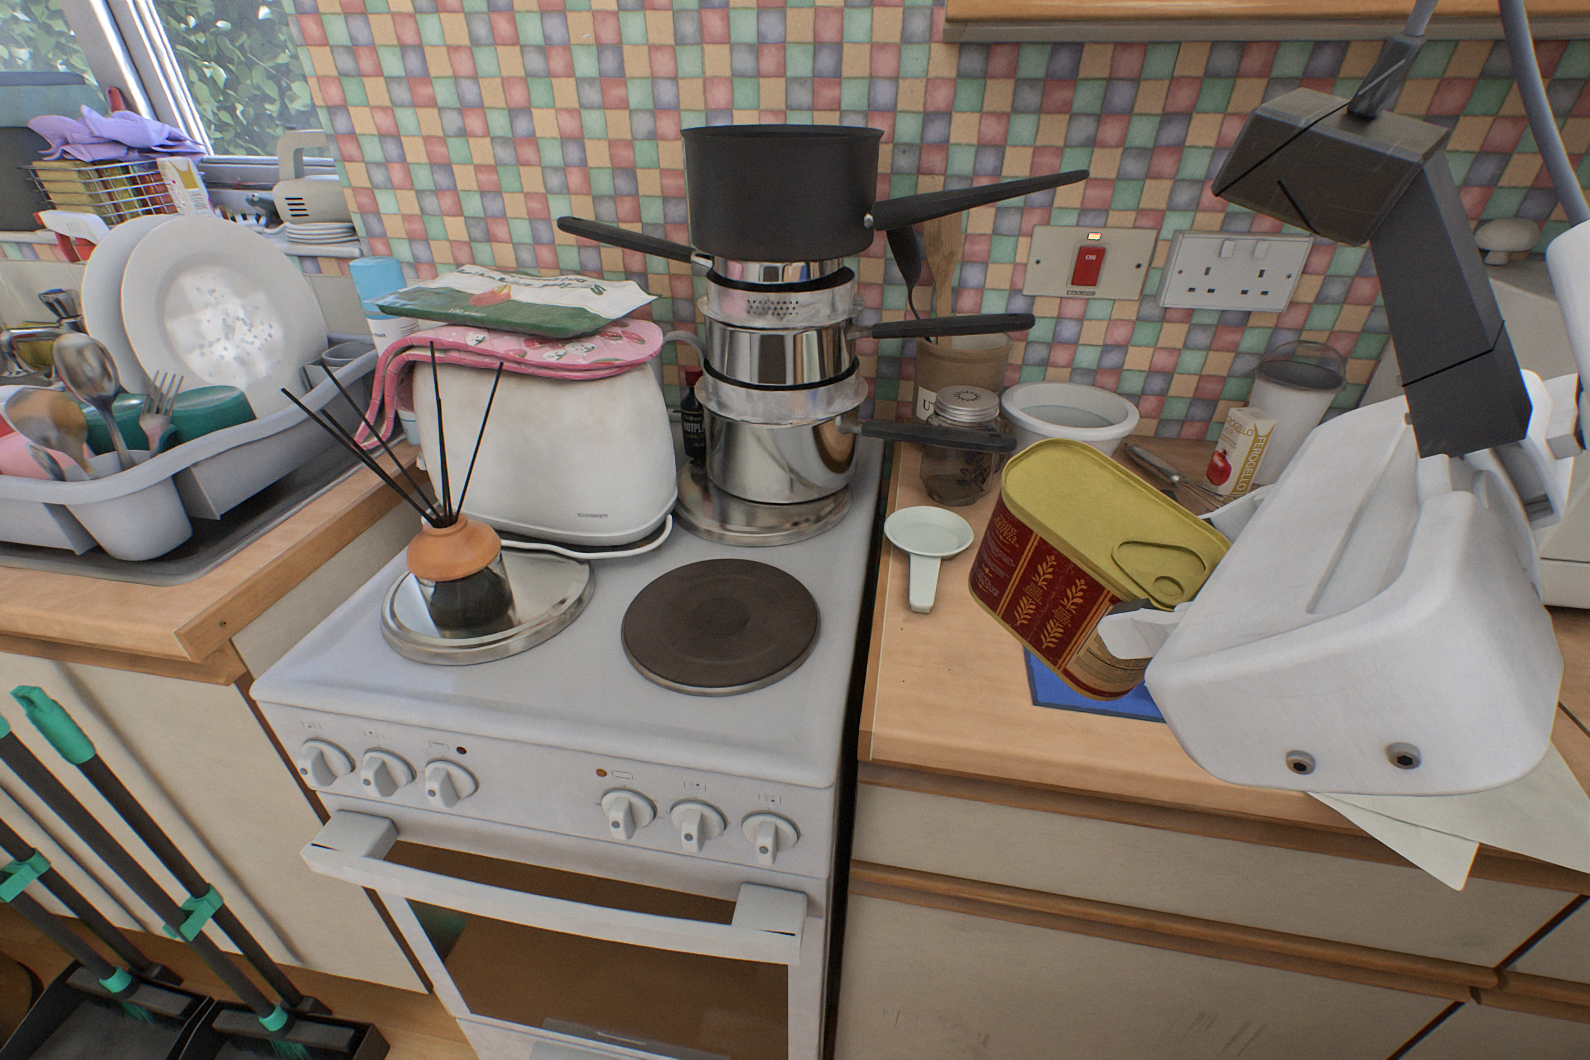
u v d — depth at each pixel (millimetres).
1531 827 472
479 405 667
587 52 846
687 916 666
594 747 532
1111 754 522
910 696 570
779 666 593
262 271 919
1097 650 306
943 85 800
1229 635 196
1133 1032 760
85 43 1157
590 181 927
